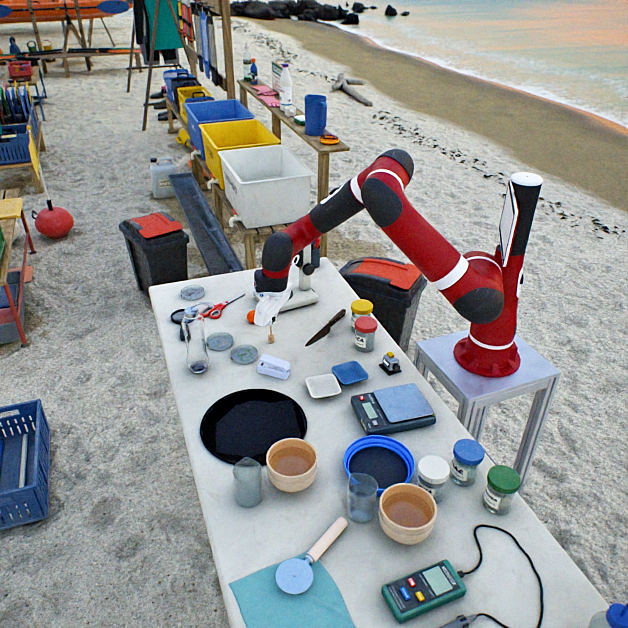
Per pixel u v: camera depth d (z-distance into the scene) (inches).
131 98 304.44
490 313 59.51
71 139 244.84
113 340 125.03
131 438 100.95
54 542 83.80
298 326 79.01
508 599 46.80
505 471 52.91
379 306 110.95
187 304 83.63
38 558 81.67
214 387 68.46
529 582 48.03
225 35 173.93
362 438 59.92
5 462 95.47
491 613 45.84
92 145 238.05
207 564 80.92
